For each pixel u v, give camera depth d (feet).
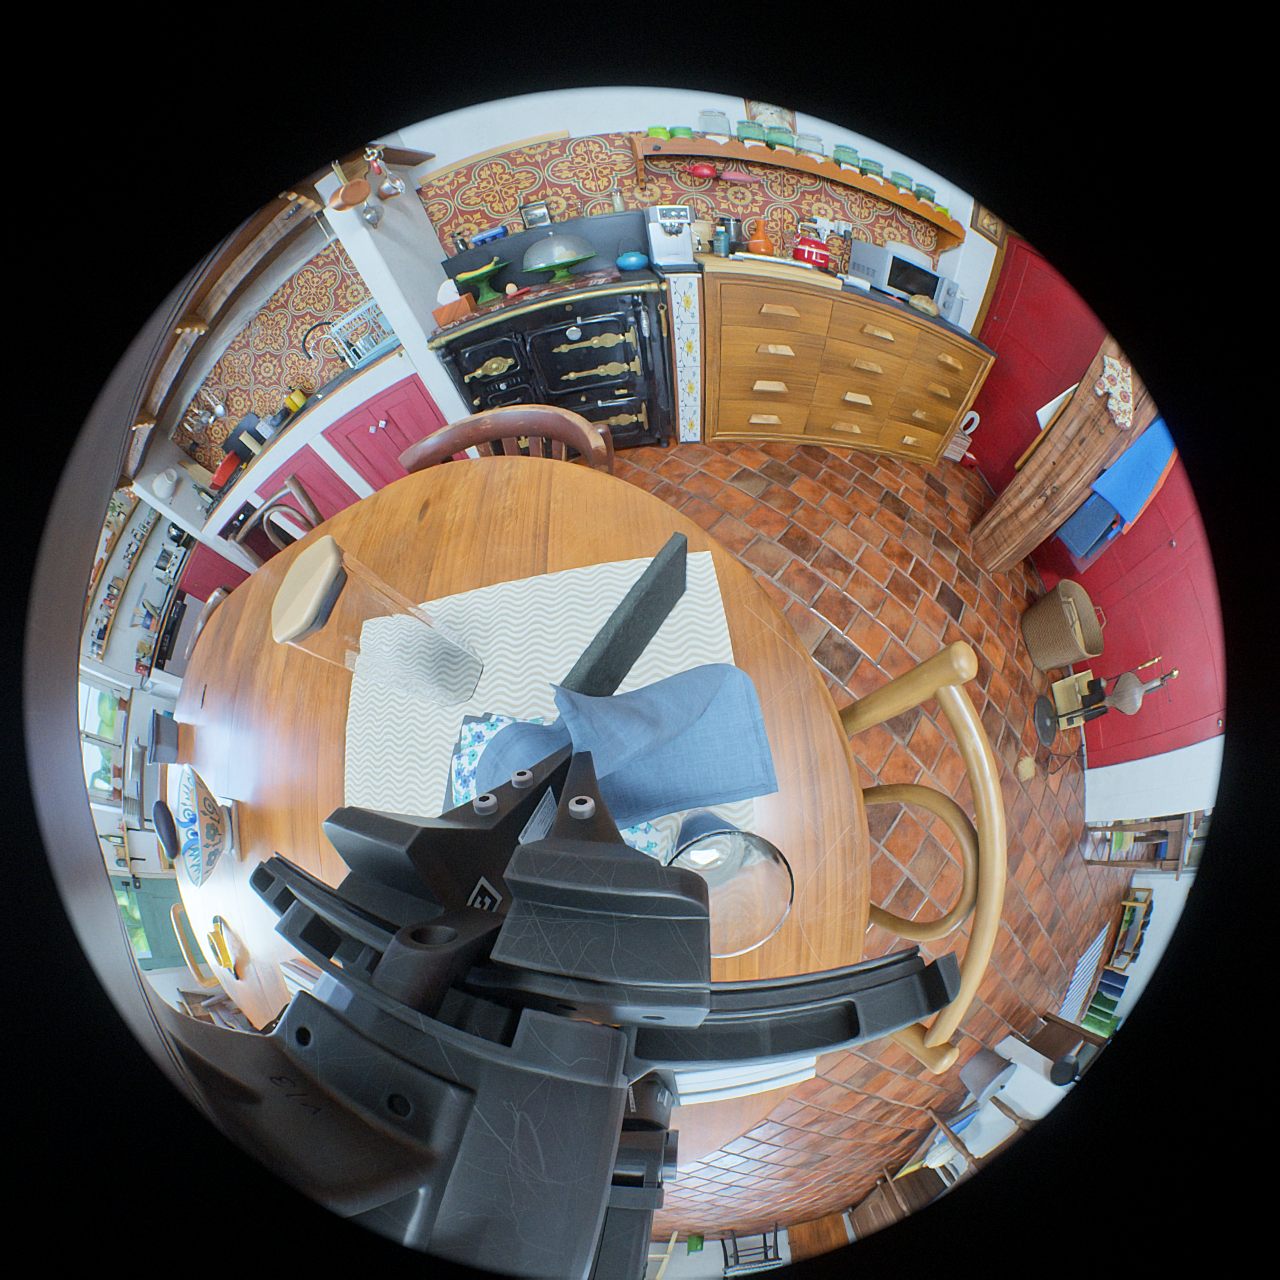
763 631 1.031
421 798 1.042
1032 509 1.981
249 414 2.585
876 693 0.861
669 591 0.953
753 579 1.103
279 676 1.368
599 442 1.282
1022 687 2.782
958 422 2.766
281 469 3.177
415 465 1.692
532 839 0.282
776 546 3.859
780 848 0.856
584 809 0.241
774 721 0.955
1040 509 1.826
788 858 0.843
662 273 1.903
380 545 1.447
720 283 1.955
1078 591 1.931
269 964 0.891
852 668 3.345
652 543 1.174
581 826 0.233
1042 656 2.531
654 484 4.389
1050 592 2.190
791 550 3.818
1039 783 2.363
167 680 2.848
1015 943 1.724
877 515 3.809
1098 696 1.461
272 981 0.852
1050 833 2.068
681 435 4.393
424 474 1.566
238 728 1.366
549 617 1.147
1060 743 2.375
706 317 2.447
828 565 3.702
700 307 2.299
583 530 1.235
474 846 0.206
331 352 2.543
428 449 1.652
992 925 0.382
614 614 0.792
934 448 3.554
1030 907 1.840
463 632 1.188
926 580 3.449
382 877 0.170
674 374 3.328
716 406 3.847
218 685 1.576
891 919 0.812
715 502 4.164
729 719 0.970
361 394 2.657
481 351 2.614
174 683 3.060
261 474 3.001
